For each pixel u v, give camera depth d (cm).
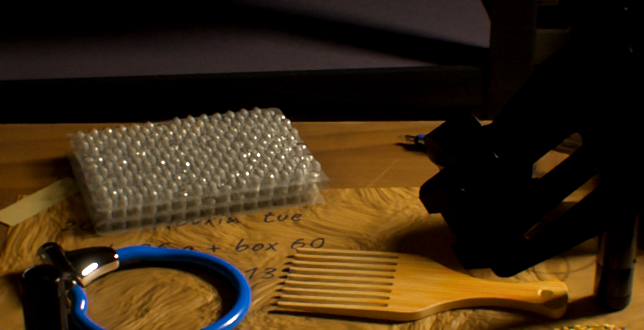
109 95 175.5
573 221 56.2
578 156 56.5
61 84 174.5
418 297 97.3
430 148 60.3
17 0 199.1
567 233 56.1
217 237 105.6
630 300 97.6
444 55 182.6
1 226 107.1
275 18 193.2
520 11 174.2
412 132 120.2
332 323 96.0
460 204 54.8
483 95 179.0
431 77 177.5
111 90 175.3
